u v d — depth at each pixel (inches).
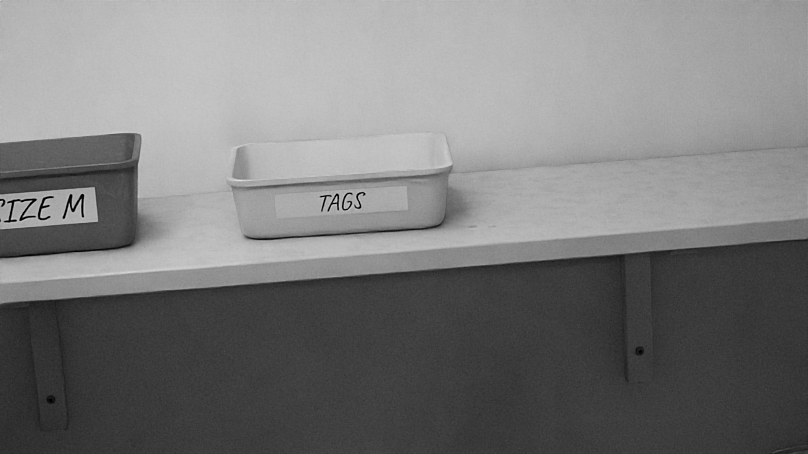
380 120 71.89
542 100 72.24
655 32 72.04
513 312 73.89
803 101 73.08
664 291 74.22
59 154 68.08
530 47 71.77
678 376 75.01
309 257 62.88
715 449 75.79
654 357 74.76
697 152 73.16
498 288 73.64
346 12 70.93
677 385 75.08
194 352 73.18
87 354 72.86
